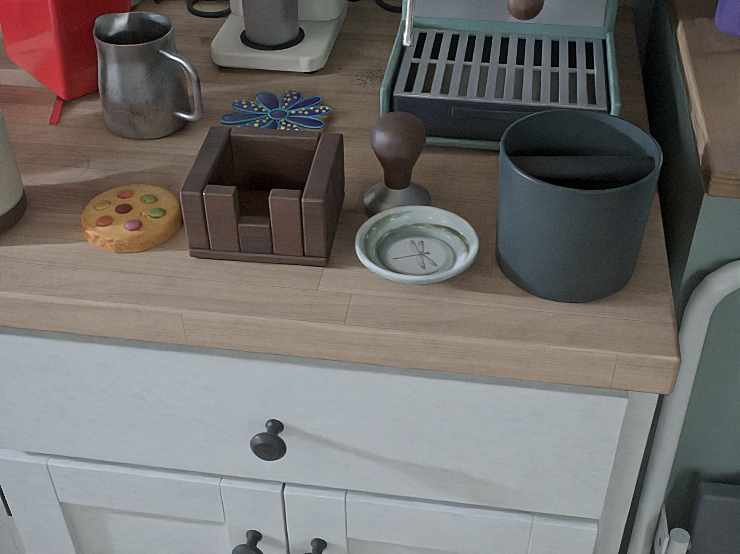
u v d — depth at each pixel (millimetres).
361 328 703
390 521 872
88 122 937
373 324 705
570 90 932
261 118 926
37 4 907
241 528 914
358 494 867
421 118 864
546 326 702
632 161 698
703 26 935
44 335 793
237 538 925
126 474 889
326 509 875
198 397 806
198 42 1074
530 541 860
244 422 817
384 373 756
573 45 947
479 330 699
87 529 969
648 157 701
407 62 902
